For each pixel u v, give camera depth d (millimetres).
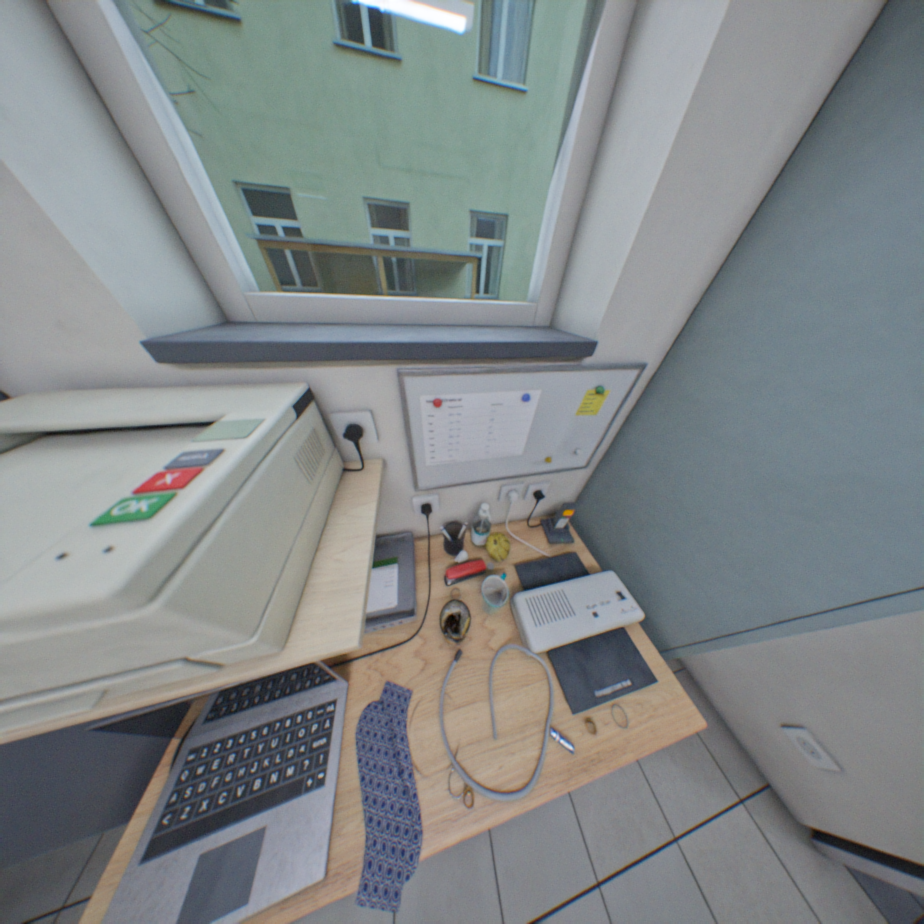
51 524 179
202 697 354
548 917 637
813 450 338
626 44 343
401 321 518
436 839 373
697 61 268
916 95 250
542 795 409
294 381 388
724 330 421
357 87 3953
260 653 237
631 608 591
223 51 3513
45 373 312
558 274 526
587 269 458
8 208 226
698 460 481
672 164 313
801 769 749
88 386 332
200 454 209
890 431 282
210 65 3560
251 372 365
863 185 283
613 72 358
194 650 193
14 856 289
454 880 672
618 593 615
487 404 496
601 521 768
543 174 5139
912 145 254
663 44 298
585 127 389
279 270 6028
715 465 454
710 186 338
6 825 286
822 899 671
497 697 505
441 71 4028
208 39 3433
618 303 423
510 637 593
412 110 4223
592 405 568
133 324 299
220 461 207
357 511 411
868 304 287
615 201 385
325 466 405
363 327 460
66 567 130
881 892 683
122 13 275
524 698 505
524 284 6491
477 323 557
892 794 597
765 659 807
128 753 400
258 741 437
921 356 260
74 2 250
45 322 281
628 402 602
